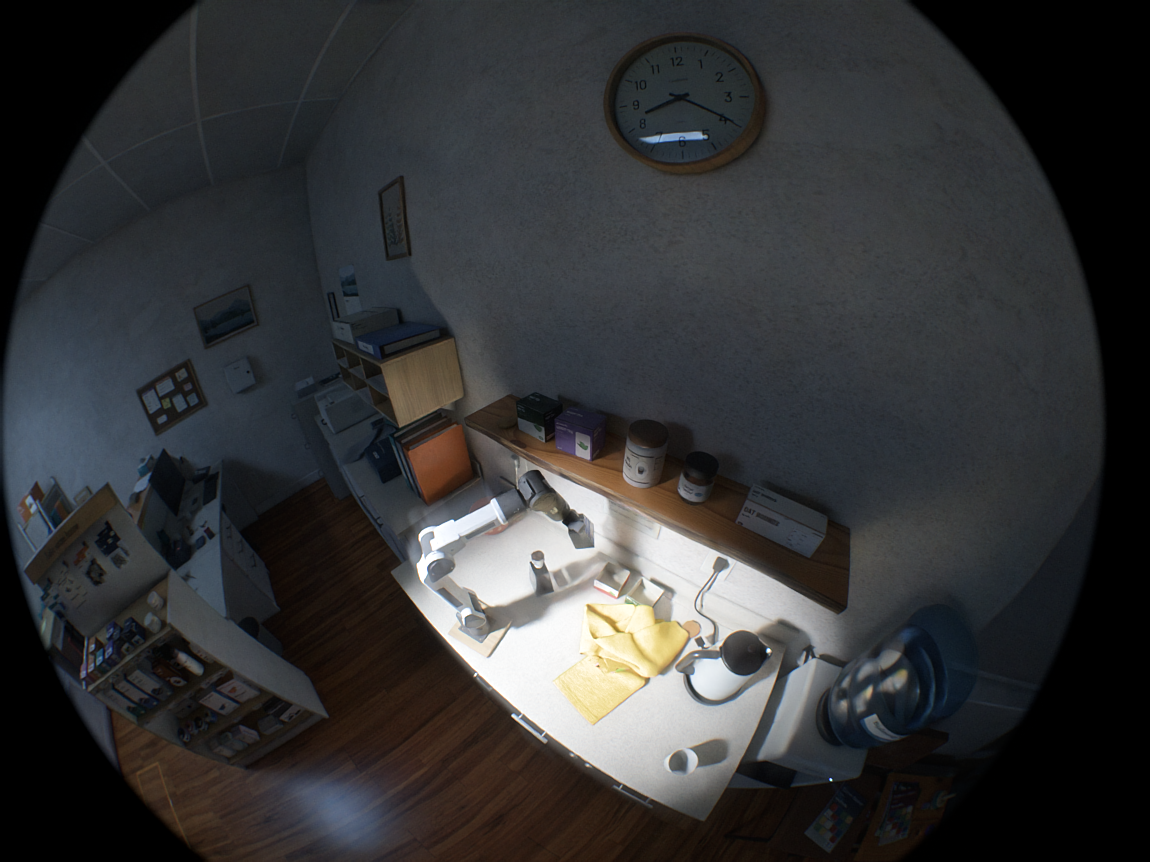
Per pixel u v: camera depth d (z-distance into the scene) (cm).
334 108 99.6
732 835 44.8
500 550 109.5
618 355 70.6
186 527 109.2
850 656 52.3
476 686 131.8
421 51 53.8
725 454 62.9
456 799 76.9
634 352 67.5
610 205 54.4
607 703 63.0
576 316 73.2
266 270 178.0
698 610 84.1
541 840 60.7
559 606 90.1
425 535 61.3
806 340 42.5
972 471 23.4
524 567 103.2
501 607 90.1
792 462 52.7
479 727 112.2
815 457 48.8
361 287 155.8
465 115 61.5
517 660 75.1
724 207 41.5
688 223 47.0
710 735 50.7
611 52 34.0
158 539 96.4
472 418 91.0
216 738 45.0
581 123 47.5
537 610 89.1
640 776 44.8
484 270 86.0
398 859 39.9
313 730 90.4
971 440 23.0
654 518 59.0
